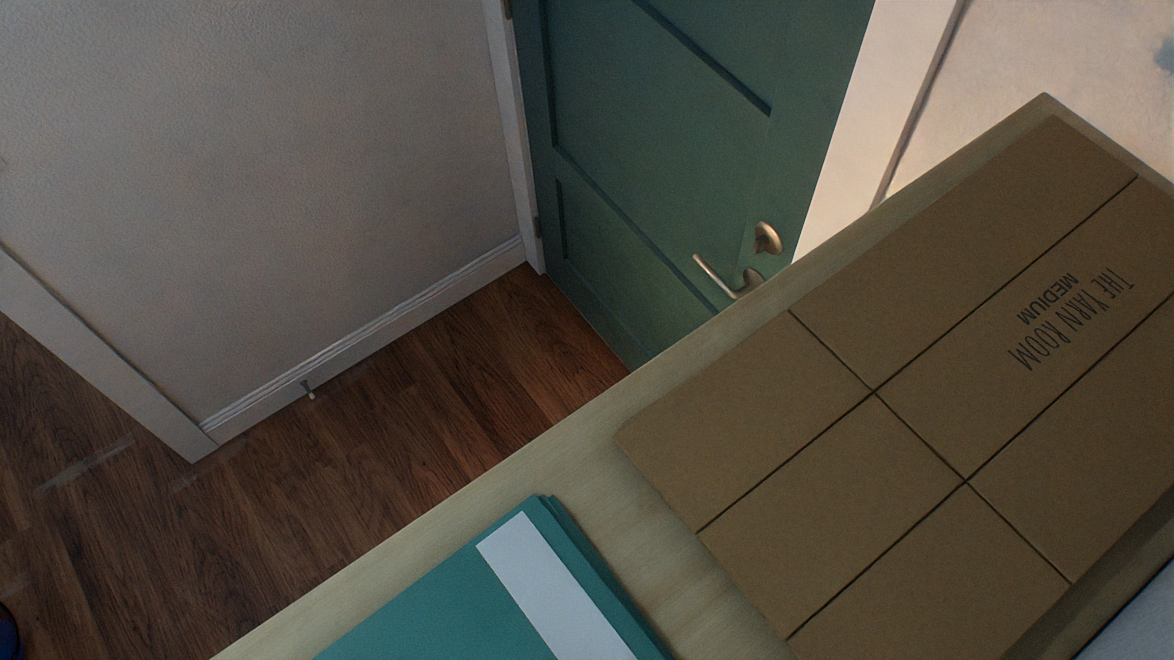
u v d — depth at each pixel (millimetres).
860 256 580
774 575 473
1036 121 664
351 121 1842
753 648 473
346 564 2204
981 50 833
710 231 1582
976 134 897
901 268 574
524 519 502
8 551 2246
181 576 2200
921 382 530
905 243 584
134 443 2397
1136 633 421
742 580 472
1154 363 531
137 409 2055
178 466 2357
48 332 1718
